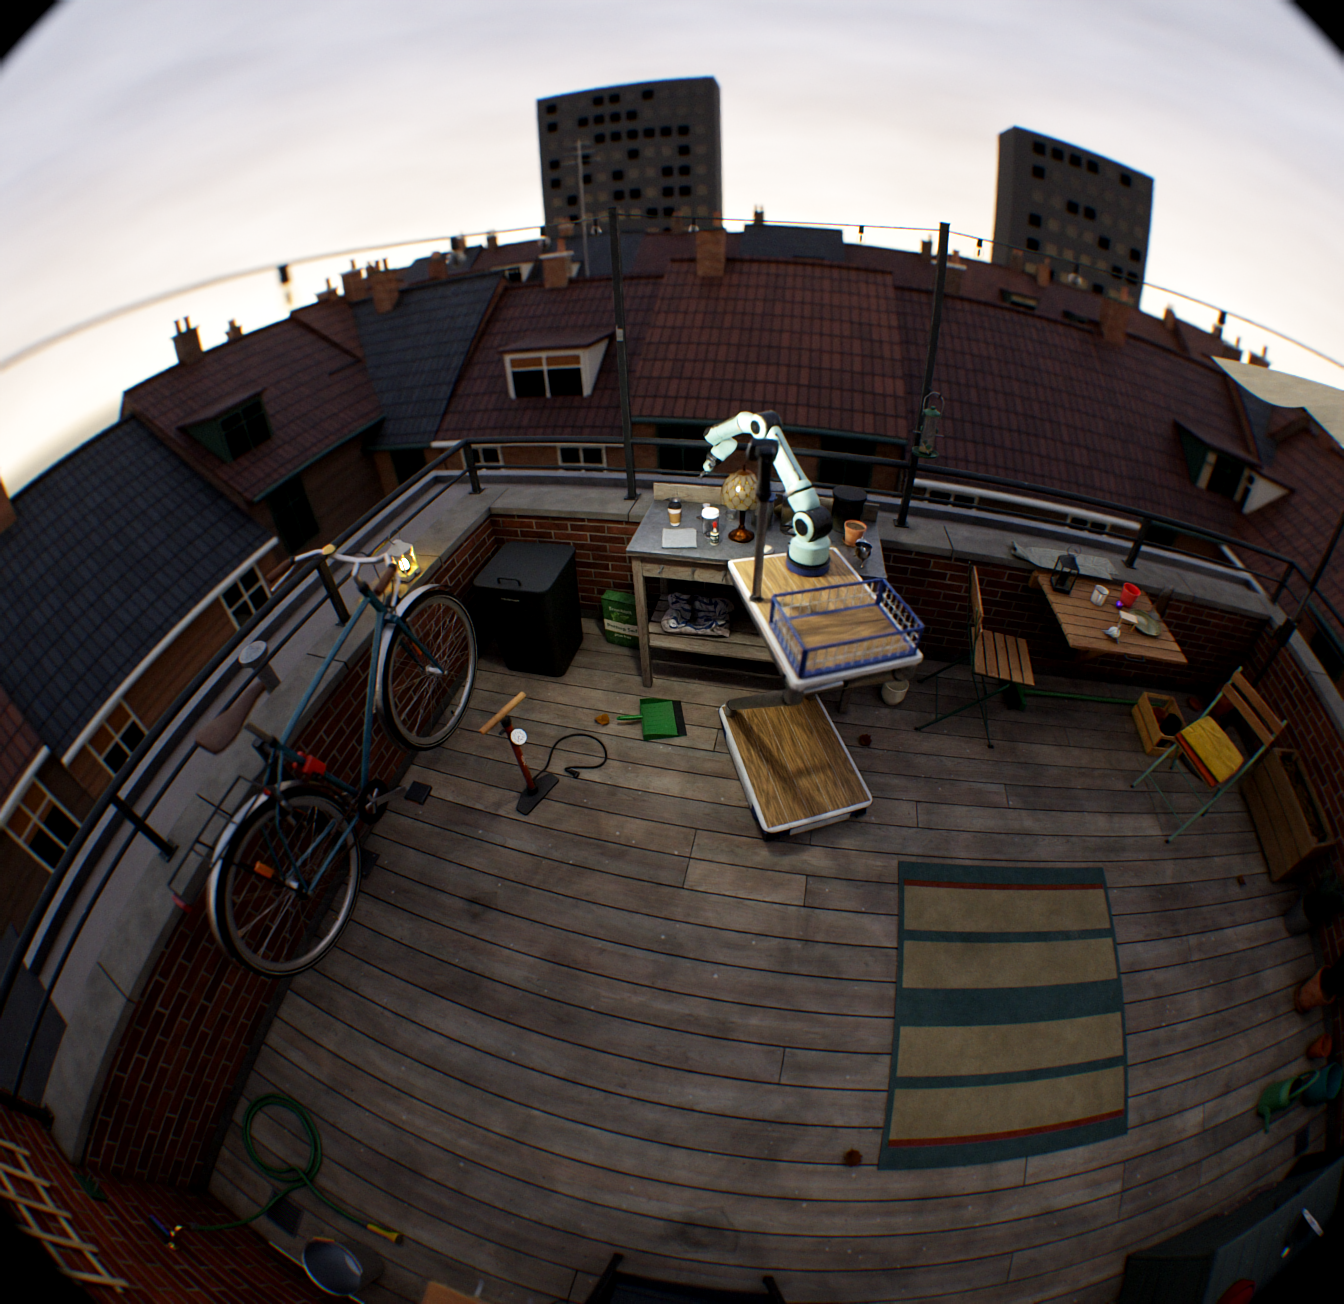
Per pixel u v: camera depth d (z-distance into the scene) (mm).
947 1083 1327
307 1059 1355
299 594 3645
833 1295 746
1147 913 1644
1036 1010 1464
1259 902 1445
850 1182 1102
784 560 2088
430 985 1694
